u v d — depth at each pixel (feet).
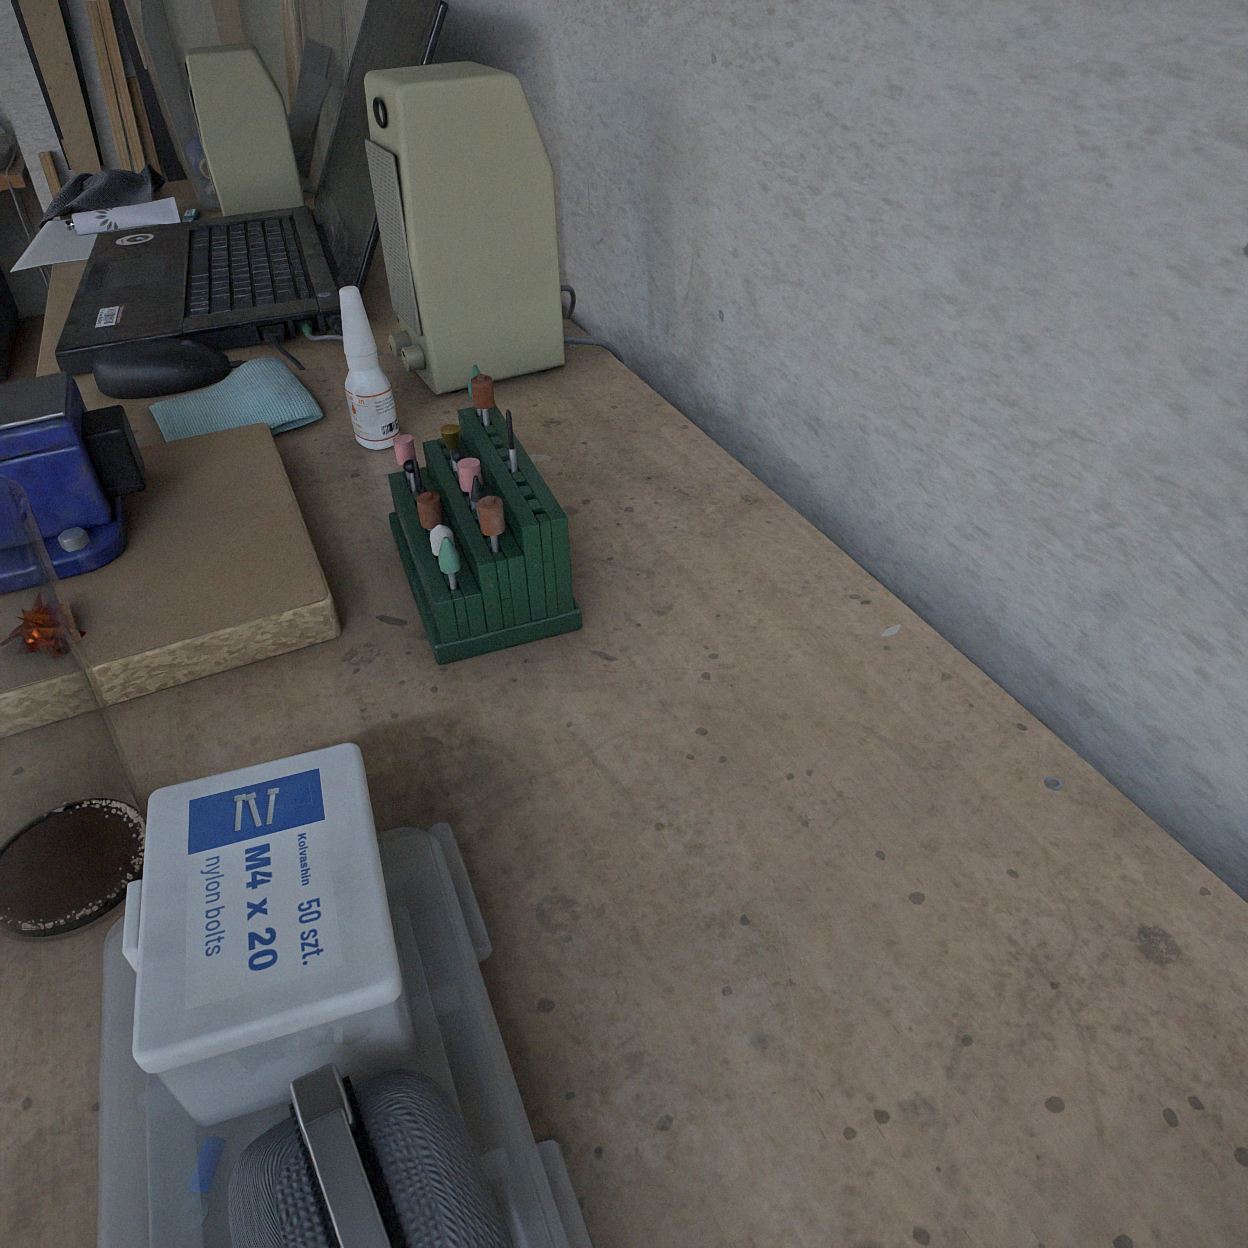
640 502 1.656
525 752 1.181
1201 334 1.018
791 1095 0.835
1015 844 1.052
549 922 0.985
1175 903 0.984
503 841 1.071
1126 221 1.062
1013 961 0.936
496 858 1.052
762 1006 0.905
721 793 1.122
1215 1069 0.839
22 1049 0.874
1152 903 0.985
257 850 0.781
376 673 1.306
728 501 1.654
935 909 0.987
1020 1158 0.785
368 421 1.784
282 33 5.163
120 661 1.230
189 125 5.133
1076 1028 0.877
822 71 1.468
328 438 1.876
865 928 0.971
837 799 1.111
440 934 0.975
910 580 1.647
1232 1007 0.887
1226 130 0.925
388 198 1.805
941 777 1.135
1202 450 1.059
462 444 1.510
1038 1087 0.834
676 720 1.222
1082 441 1.215
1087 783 1.121
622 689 1.271
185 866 0.769
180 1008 0.668
